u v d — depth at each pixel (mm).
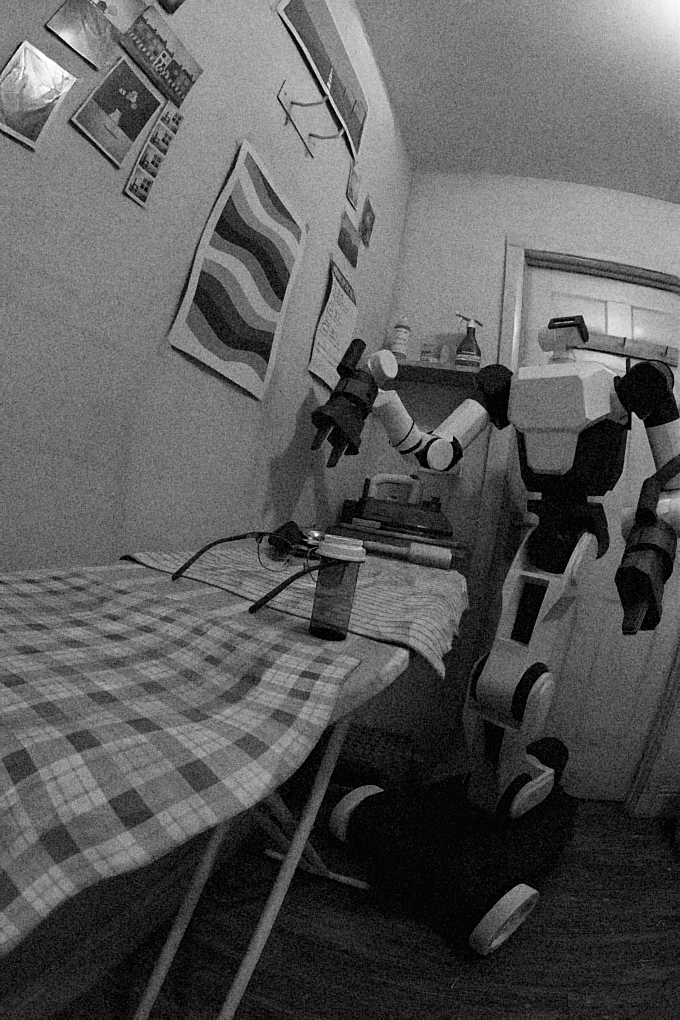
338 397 901
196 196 547
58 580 316
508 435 1437
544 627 931
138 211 456
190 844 748
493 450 1443
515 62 919
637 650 1327
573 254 1407
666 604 1309
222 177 586
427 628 416
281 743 175
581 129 1123
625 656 1338
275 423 924
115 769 118
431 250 1575
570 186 1430
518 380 1017
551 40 783
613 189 1374
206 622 317
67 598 282
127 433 537
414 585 701
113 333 478
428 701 1444
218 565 566
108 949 431
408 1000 490
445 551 1105
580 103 1004
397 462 1547
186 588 411
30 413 387
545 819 994
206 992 445
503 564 1496
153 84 387
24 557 400
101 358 469
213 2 394
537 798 969
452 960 609
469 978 548
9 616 214
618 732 1311
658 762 1163
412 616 447
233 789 142
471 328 1413
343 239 1075
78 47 260
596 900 761
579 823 1164
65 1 206
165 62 382
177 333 586
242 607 389
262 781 153
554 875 902
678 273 1278
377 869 947
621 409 886
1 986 205
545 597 930
